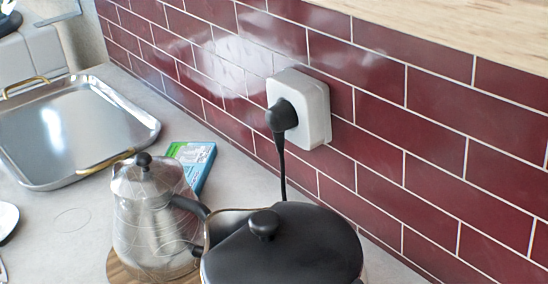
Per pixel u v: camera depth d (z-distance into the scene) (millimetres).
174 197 656
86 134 1034
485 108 500
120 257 690
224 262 409
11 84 1301
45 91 1192
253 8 738
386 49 570
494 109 492
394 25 273
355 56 613
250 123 872
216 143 968
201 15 862
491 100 491
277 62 742
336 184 743
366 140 655
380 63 585
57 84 1204
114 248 697
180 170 680
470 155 535
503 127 492
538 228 504
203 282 408
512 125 484
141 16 1057
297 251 408
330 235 421
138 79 1208
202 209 630
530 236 515
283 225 433
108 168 937
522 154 487
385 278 675
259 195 835
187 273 697
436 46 517
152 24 1030
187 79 999
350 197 728
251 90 828
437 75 529
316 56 669
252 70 803
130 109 1084
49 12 1624
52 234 809
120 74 1248
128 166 689
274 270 395
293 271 393
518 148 488
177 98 1072
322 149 737
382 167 651
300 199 817
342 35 616
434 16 251
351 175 707
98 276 728
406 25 266
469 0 233
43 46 1312
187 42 940
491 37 232
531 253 522
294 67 715
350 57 620
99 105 1126
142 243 664
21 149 1013
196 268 706
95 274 732
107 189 888
